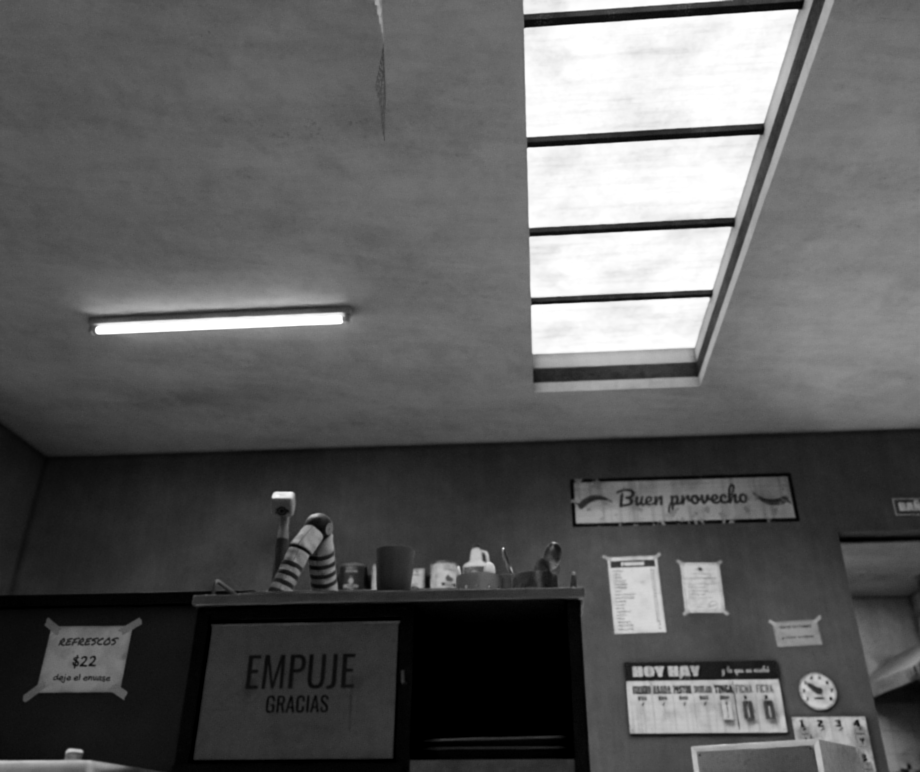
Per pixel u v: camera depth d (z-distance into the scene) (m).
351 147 2.934
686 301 4.232
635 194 3.520
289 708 1.442
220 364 4.299
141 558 4.991
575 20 2.725
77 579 4.961
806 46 2.659
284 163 3.004
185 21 2.477
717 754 3.072
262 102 2.753
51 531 5.120
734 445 5.029
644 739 4.308
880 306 3.825
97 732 1.855
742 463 4.972
